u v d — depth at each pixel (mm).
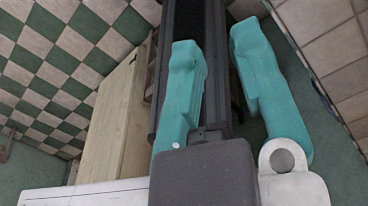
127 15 1462
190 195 67
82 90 2015
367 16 399
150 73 1372
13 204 2527
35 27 1555
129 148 1287
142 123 1407
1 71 1881
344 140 900
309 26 421
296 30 429
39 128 2509
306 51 463
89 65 1794
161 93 707
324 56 469
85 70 1835
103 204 299
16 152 2696
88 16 1481
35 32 1586
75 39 1618
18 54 1738
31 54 1734
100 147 1441
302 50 461
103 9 1441
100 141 1473
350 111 593
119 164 1216
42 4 1429
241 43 124
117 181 310
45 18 1501
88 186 321
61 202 323
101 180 1277
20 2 1421
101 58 1736
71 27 1547
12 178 2592
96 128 1599
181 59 135
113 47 1653
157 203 69
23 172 2688
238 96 1305
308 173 80
